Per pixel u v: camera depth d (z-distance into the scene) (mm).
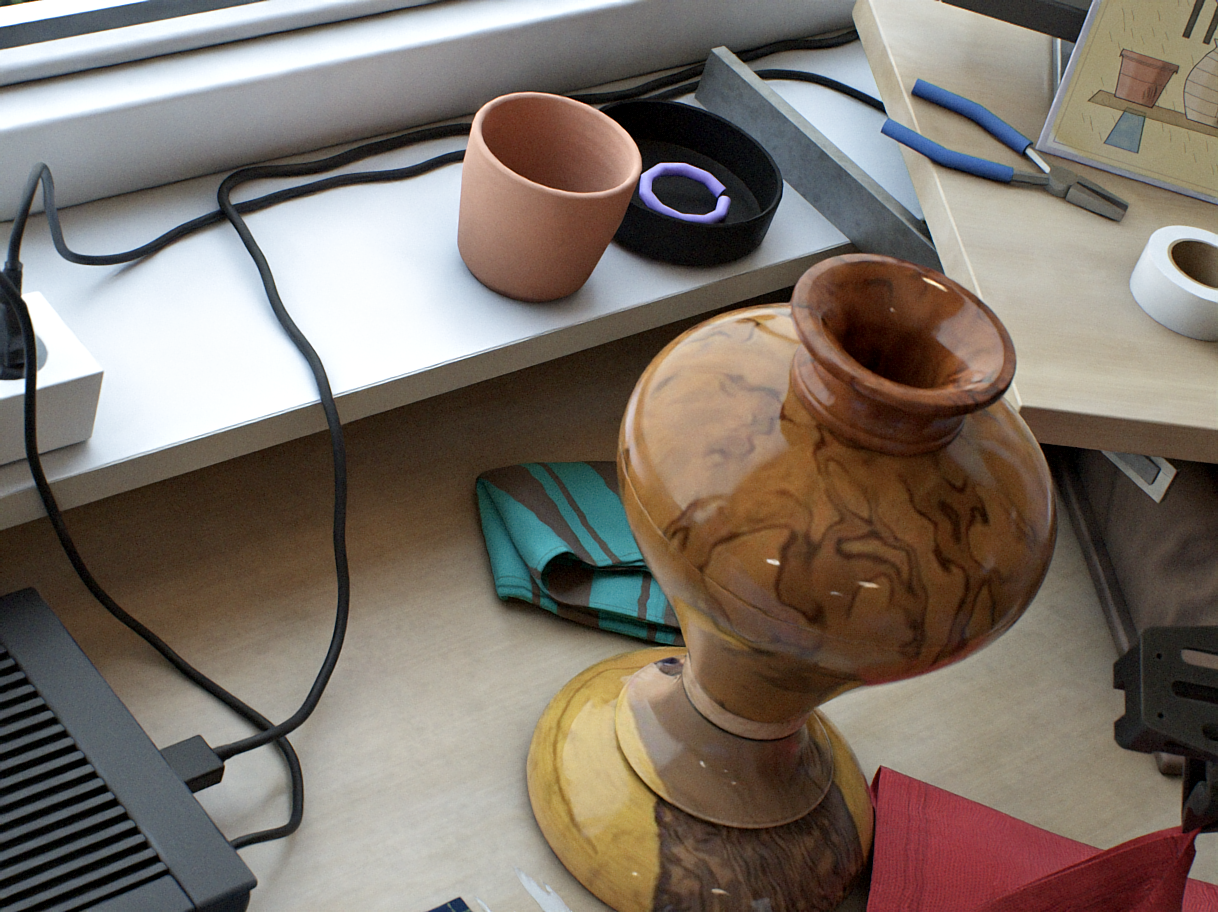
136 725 1089
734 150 1407
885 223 1382
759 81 1437
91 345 1183
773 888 1143
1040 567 1045
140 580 1221
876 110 1512
